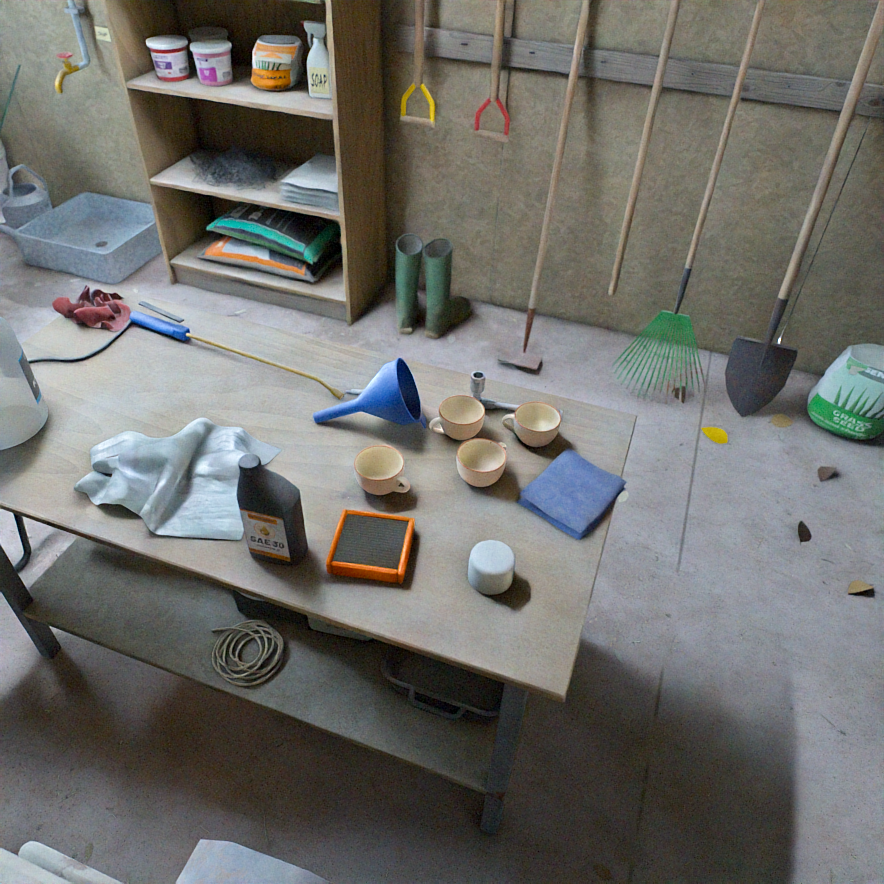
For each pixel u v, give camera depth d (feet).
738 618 6.859
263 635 5.732
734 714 6.146
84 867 3.721
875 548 7.536
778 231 8.745
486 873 5.202
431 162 9.736
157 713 6.020
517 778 5.707
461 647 3.727
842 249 8.618
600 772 5.757
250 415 5.020
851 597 7.069
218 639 5.712
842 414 8.573
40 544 7.290
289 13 9.074
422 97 9.221
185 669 5.534
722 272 9.304
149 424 4.925
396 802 5.549
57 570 6.181
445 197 9.989
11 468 4.584
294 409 5.080
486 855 5.290
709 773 5.771
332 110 8.473
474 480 4.449
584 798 5.606
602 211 9.347
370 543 4.115
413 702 5.090
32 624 6.010
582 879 5.188
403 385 5.014
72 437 4.810
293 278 10.475
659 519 7.758
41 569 7.064
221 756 5.772
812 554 7.456
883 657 6.585
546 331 10.342
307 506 4.414
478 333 10.259
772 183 8.430
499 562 3.892
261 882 4.083
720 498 8.010
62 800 5.488
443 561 4.132
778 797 5.644
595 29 8.061
